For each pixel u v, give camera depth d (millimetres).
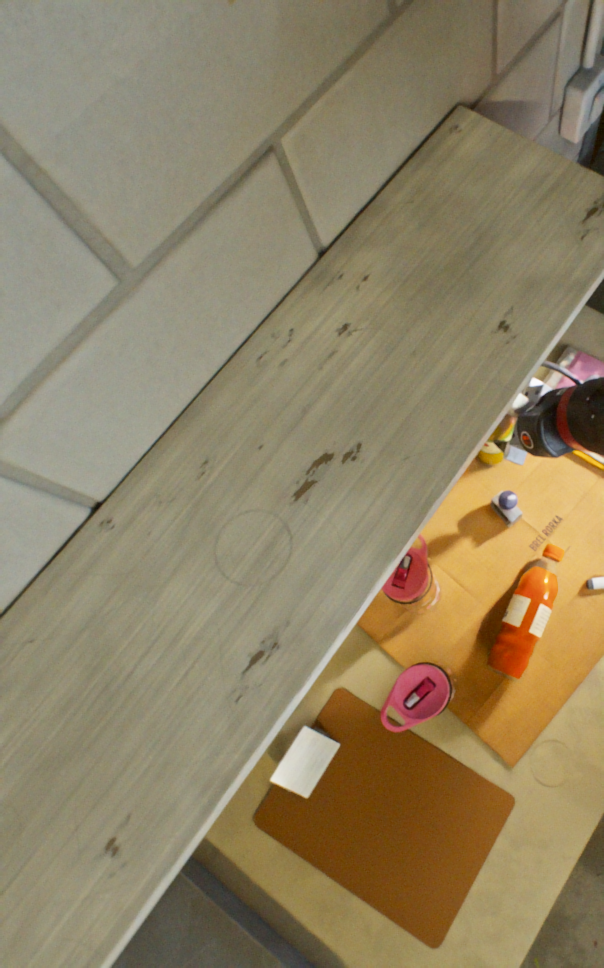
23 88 273
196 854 813
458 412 485
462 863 808
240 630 434
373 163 525
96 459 434
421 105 538
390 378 494
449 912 791
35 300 331
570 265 527
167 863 390
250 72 367
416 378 494
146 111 325
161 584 443
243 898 798
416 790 834
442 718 865
